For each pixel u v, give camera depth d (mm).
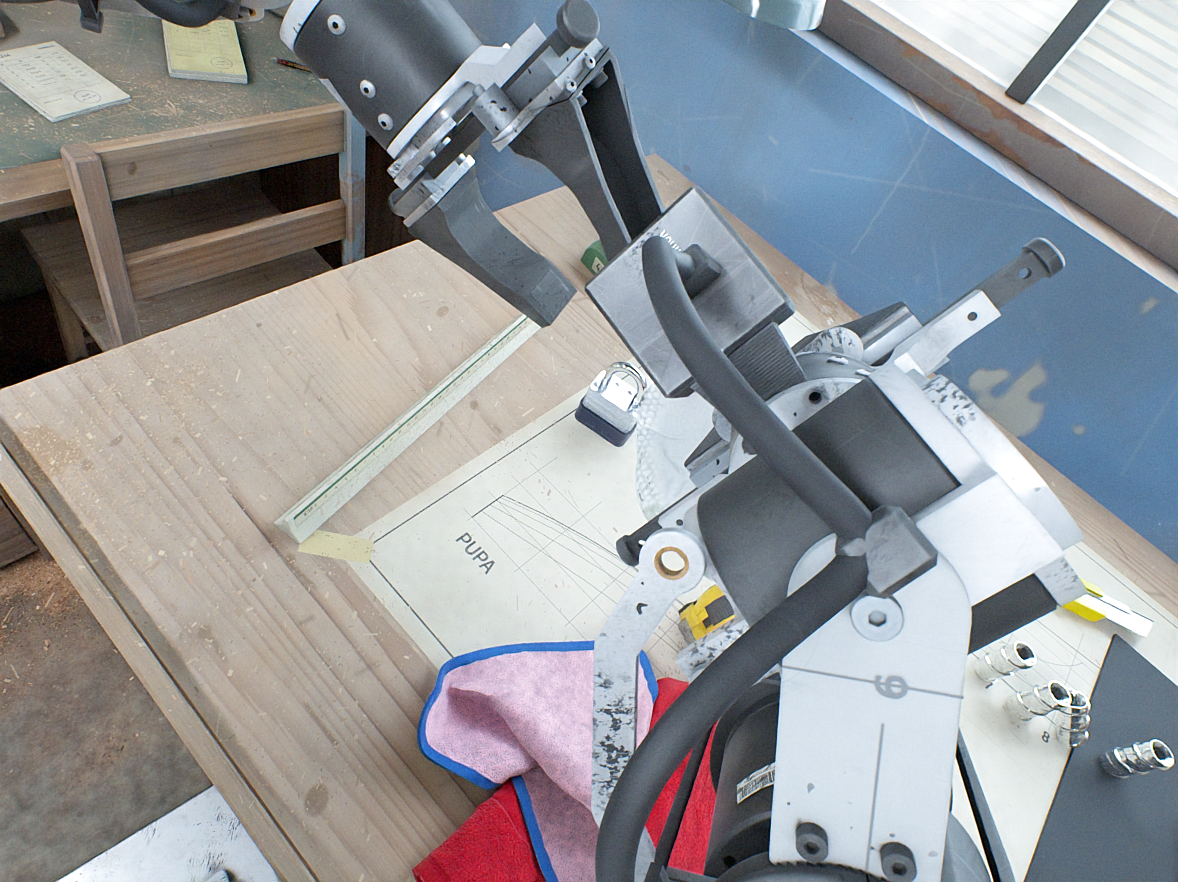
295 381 560
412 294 655
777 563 128
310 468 519
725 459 258
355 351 596
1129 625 655
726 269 181
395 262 674
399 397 581
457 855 384
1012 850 503
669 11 915
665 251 134
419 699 446
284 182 1698
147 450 490
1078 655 631
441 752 420
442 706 439
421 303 652
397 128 256
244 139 875
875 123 812
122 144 780
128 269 894
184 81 980
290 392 553
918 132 786
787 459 105
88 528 449
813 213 912
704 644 138
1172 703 625
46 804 1069
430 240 342
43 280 1567
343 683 438
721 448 265
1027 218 755
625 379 671
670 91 968
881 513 105
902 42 801
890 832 119
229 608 445
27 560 1259
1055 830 518
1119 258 718
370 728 428
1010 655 556
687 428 391
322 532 491
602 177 238
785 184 919
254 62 1055
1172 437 761
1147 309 722
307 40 243
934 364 221
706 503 148
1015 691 587
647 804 102
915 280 865
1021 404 849
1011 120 767
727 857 153
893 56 814
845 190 870
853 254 902
